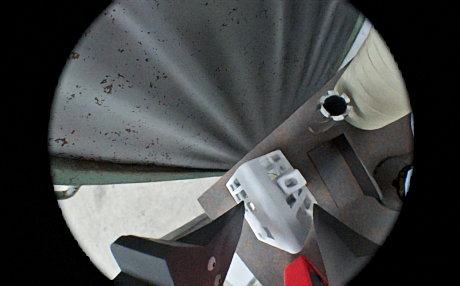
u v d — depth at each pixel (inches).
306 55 12.66
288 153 8.35
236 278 28.60
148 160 9.08
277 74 12.04
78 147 5.18
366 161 7.34
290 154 8.32
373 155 7.29
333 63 22.03
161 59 5.25
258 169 3.99
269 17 7.00
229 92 9.78
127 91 5.14
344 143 6.73
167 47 4.93
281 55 10.06
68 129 4.57
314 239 7.29
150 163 9.67
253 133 21.80
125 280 2.01
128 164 8.26
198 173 16.34
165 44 4.80
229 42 6.67
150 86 5.82
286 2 6.48
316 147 7.95
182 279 2.02
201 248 2.50
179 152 11.42
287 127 8.61
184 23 4.72
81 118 4.83
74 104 4.28
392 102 4.75
